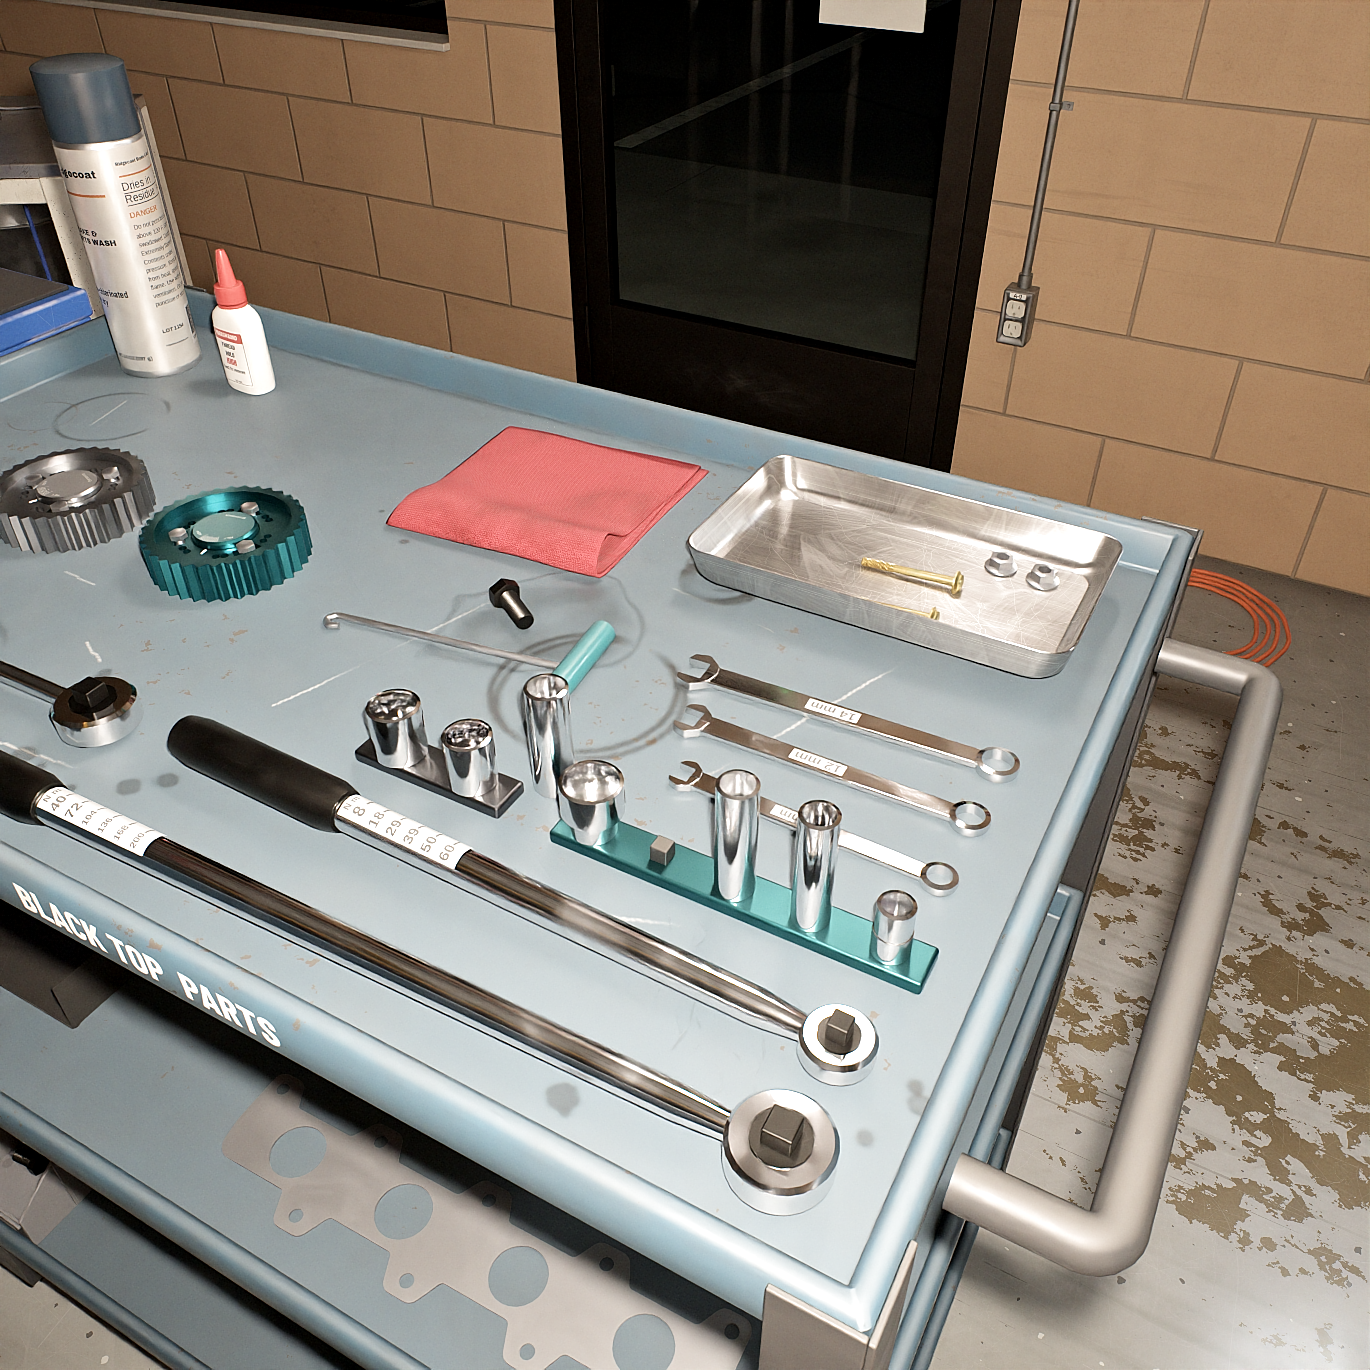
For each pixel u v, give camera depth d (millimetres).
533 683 578
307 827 589
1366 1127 1405
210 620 726
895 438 2575
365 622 718
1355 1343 1216
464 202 2780
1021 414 2406
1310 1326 1229
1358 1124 1408
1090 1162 1370
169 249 965
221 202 3157
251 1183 796
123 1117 834
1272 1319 1234
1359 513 2196
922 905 550
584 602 742
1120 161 2067
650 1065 483
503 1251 759
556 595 748
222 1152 813
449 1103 438
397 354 988
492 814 591
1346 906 1671
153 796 606
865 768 623
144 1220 772
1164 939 1624
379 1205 784
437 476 868
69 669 688
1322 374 2097
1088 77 2020
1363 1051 1486
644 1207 407
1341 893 1690
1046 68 2043
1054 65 2035
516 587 728
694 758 629
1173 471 2320
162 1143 819
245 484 859
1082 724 651
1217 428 2235
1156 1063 484
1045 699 668
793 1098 450
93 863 570
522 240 2760
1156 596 695
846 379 2554
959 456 2524
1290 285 2045
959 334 2377
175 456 892
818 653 701
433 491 814
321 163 2922
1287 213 1988
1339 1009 1535
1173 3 1905
